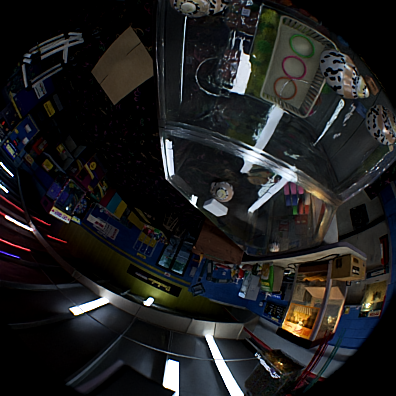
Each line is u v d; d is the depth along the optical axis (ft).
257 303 12.815
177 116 1.038
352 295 2.391
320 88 0.390
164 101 0.839
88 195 10.277
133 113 4.402
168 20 0.241
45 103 2.951
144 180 9.443
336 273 1.270
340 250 1.241
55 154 6.210
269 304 10.548
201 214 10.781
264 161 0.967
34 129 3.145
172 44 0.415
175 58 0.509
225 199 1.350
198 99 1.443
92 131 6.226
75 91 3.484
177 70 0.589
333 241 2.280
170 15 0.203
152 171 7.908
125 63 2.392
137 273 21.438
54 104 3.631
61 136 5.807
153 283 20.912
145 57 2.202
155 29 0.297
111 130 5.711
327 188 0.826
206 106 3.370
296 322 1.535
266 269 3.288
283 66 0.487
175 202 10.724
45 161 5.551
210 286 16.088
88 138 7.060
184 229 17.641
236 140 0.937
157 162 6.897
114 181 12.444
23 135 2.516
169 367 4.129
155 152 6.214
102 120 5.172
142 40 1.647
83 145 8.154
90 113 4.848
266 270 3.266
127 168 8.822
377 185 1.497
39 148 4.086
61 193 6.723
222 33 1.257
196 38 1.535
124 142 6.303
